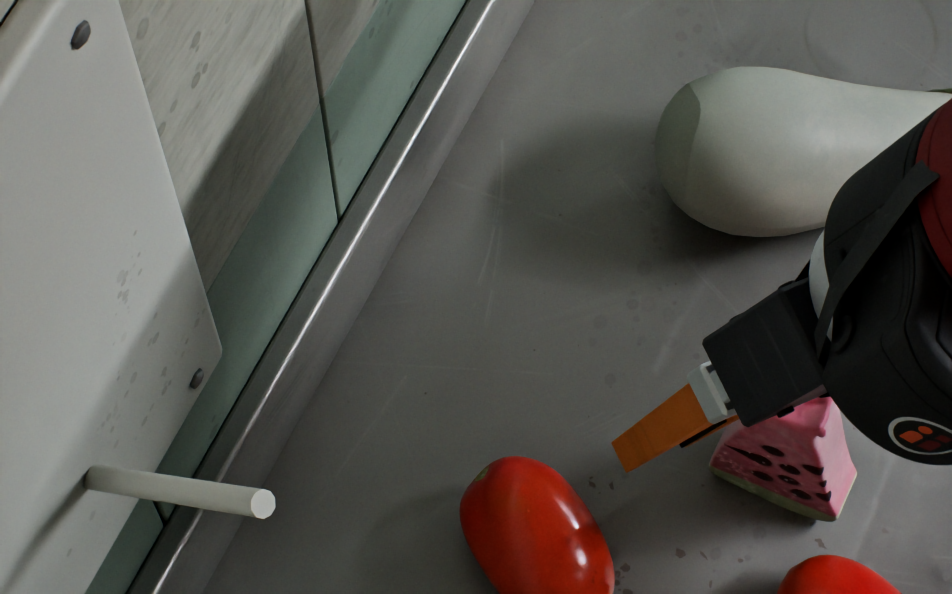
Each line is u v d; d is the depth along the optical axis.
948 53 1.101
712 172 1.007
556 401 1.037
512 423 1.033
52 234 0.654
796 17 1.109
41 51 0.591
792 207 1.014
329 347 1.025
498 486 0.977
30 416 0.702
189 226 0.807
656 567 1.008
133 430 0.806
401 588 1.005
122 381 0.771
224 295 0.884
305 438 1.031
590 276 1.059
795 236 1.066
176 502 0.735
